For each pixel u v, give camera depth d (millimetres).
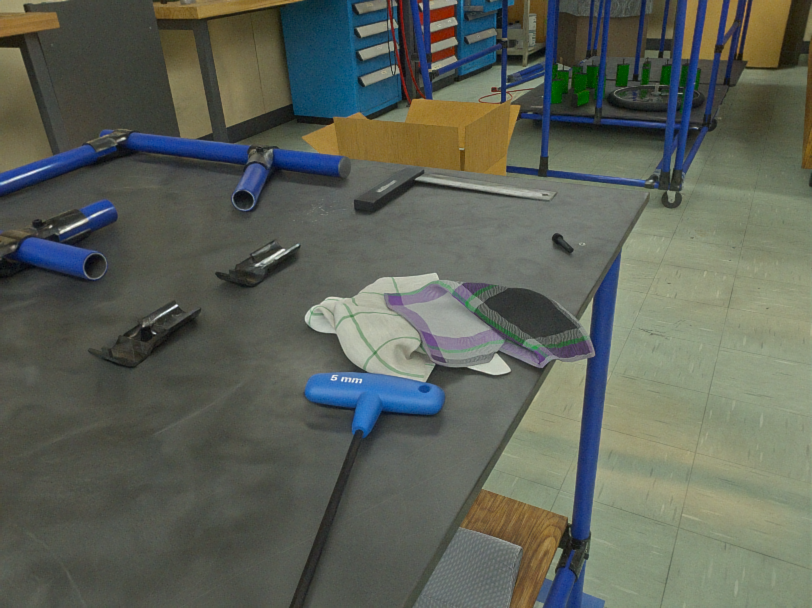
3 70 2642
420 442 413
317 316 528
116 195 860
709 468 1388
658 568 1180
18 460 417
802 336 1801
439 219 732
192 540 354
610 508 1307
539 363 477
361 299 540
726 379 1651
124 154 1017
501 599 906
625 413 1557
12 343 544
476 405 442
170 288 617
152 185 889
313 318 527
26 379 497
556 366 1737
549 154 3355
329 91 3987
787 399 1572
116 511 375
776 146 3279
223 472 398
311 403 453
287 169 894
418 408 427
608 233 675
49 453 421
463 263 632
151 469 404
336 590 322
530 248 653
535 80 4992
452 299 554
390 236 697
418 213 751
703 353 1755
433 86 4728
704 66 4342
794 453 1414
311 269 637
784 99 4095
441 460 397
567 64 5413
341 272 628
